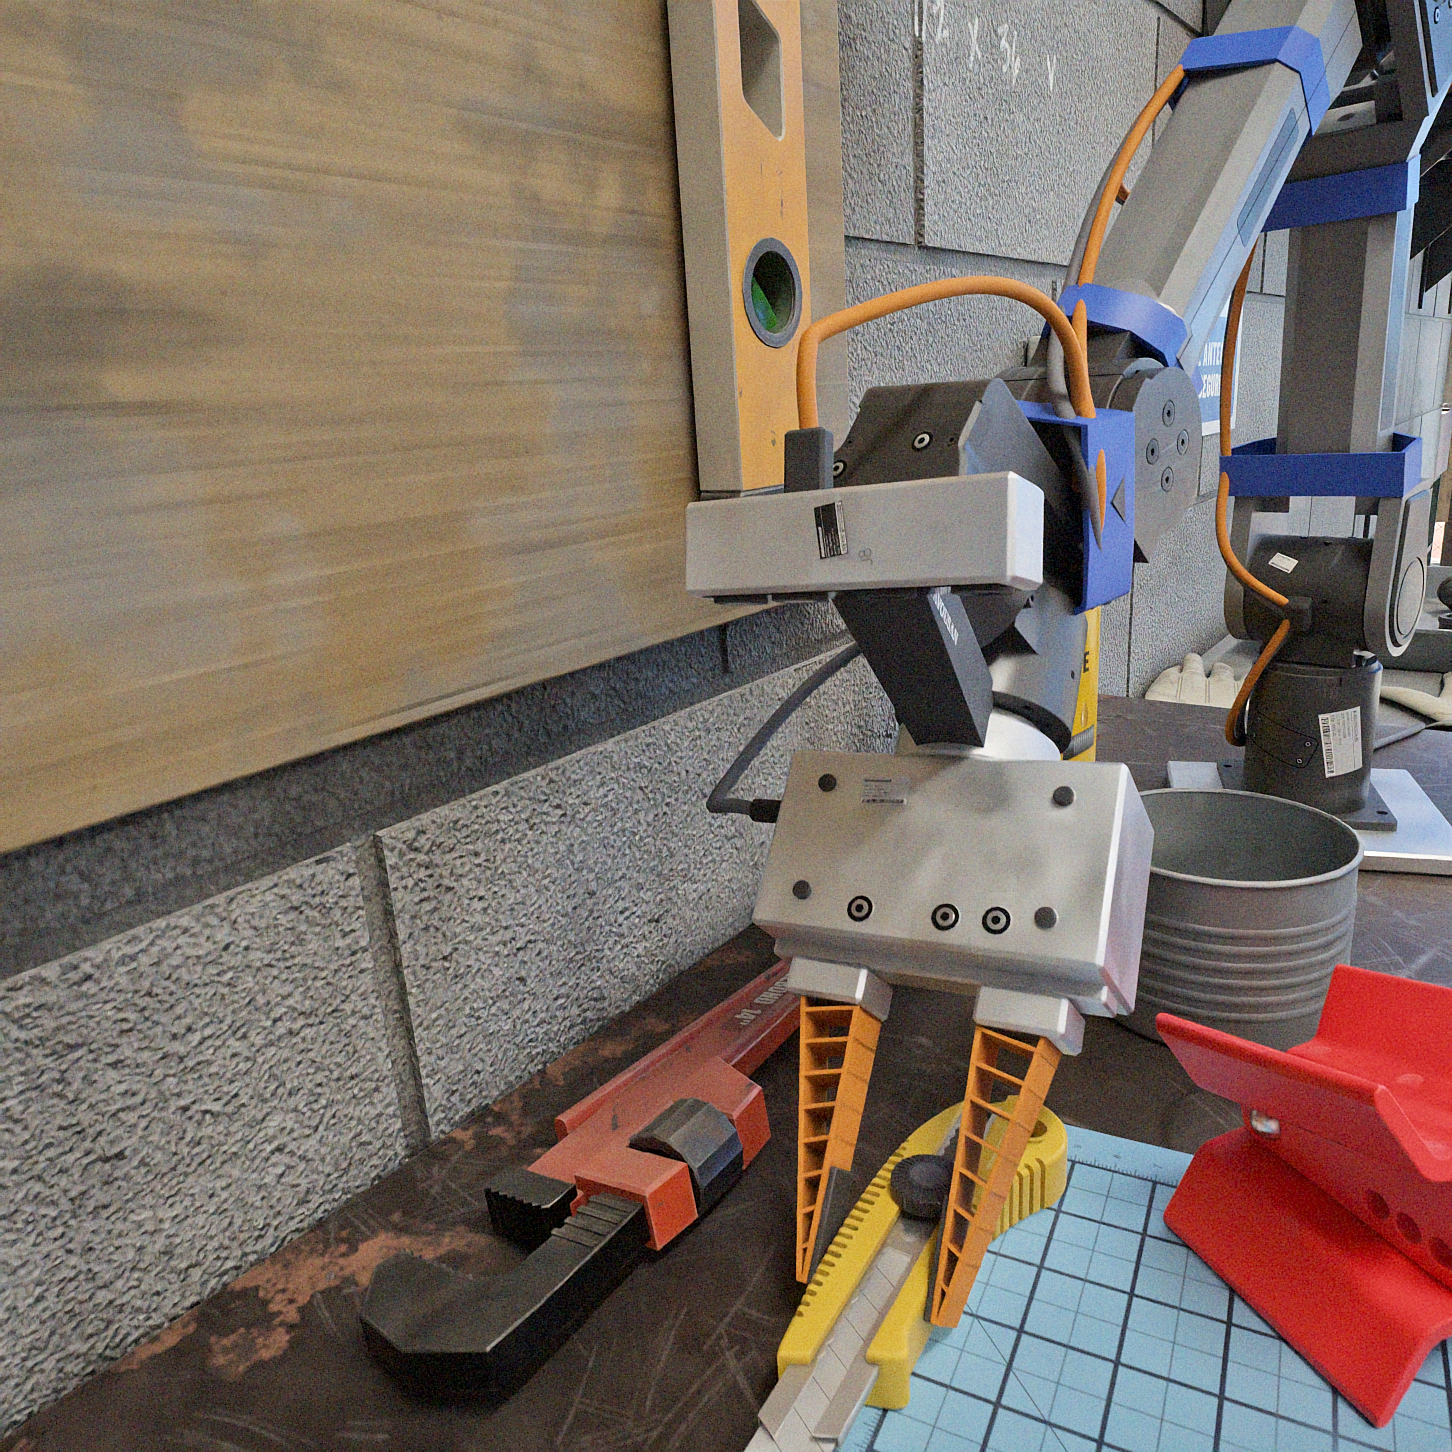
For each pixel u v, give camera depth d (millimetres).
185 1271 338
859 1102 338
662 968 507
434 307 342
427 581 353
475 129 345
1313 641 584
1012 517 248
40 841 271
